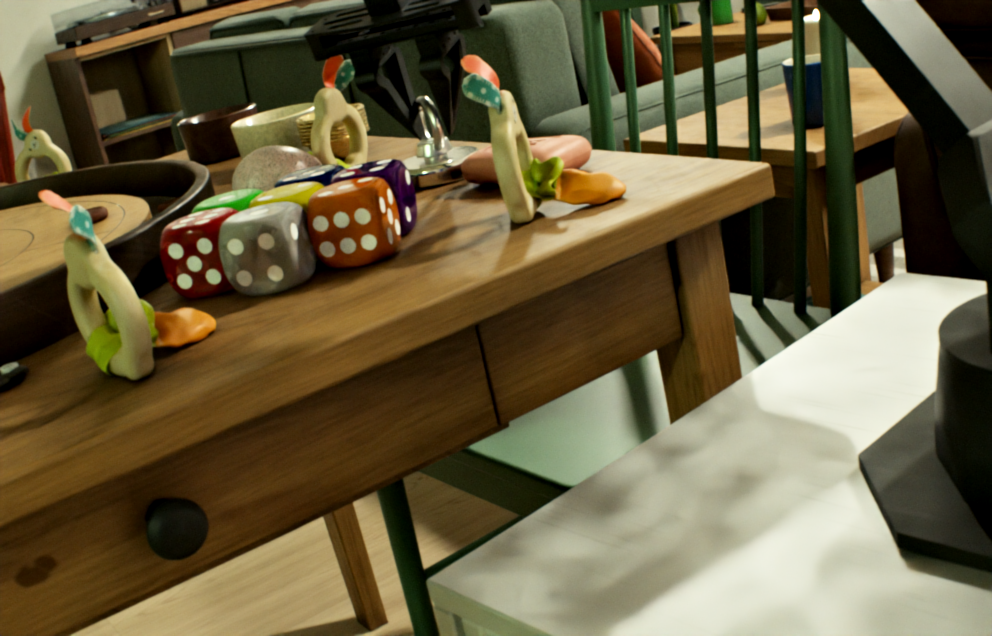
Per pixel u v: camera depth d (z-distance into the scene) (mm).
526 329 754
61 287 754
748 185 795
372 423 697
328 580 1865
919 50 543
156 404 596
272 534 694
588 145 894
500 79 1981
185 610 1858
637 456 695
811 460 644
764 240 2145
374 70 925
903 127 1529
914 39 546
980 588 498
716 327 841
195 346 677
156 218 846
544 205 819
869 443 647
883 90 1839
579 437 1120
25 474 550
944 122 535
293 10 2937
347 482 693
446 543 1904
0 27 4617
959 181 521
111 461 574
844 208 1212
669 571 571
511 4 2026
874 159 1680
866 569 534
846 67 1181
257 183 933
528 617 559
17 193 1241
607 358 796
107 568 616
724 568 562
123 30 4917
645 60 2220
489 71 767
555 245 719
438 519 1987
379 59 933
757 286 1340
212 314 734
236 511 655
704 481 649
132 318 615
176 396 601
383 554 1911
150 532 599
